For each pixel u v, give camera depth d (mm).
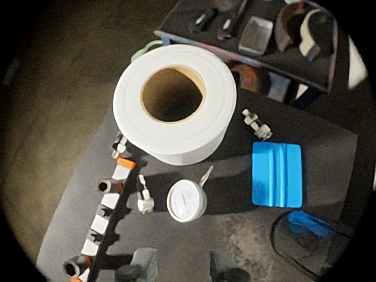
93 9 1903
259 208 259
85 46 1729
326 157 266
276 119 292
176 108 318
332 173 258
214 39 583
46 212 1299
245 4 601
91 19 1849
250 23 579
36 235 1255
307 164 267
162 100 278
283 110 295
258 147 279
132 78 218
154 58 223
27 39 1969
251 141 287
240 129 295
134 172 295
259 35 564
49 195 1335
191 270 246
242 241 249
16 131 1555
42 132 1505
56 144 1452
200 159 268
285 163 267
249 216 258
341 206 243
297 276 224
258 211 258
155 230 267
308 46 494
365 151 354
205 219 264
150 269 83
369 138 352
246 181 272
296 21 573
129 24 1737
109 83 1553
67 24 1893
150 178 290
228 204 266
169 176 287
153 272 92
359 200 313
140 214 276
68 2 2057
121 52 1638
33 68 1762
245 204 263
